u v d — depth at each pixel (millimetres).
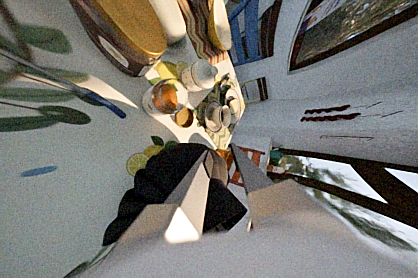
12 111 120
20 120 121
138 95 197
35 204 132
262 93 1560
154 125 239
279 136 1315
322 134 946
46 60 128
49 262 149
